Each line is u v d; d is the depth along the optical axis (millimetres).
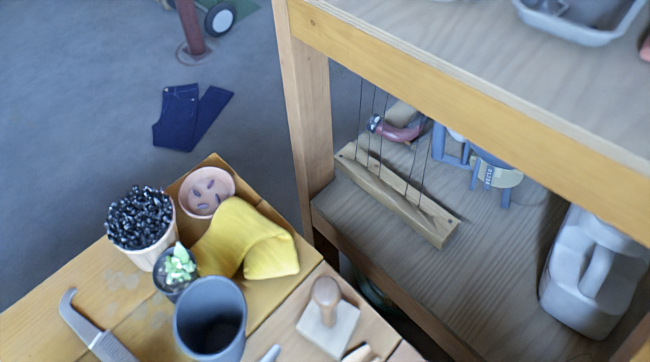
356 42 654
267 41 2434
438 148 1074
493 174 985
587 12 570
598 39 514
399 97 636
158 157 1926
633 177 426
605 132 439
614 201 453
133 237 648
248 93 2152
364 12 637
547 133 476
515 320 830
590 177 461
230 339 612
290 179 1760
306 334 596
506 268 899
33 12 2986
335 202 1058
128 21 2756
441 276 903
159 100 2193
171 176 1842
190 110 2096
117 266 716
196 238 736
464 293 874
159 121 2078
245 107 2085
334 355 574
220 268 683
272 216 748
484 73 519
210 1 2792
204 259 697
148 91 2253
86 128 2111
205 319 612
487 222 974
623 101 464
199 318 603
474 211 997
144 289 683
